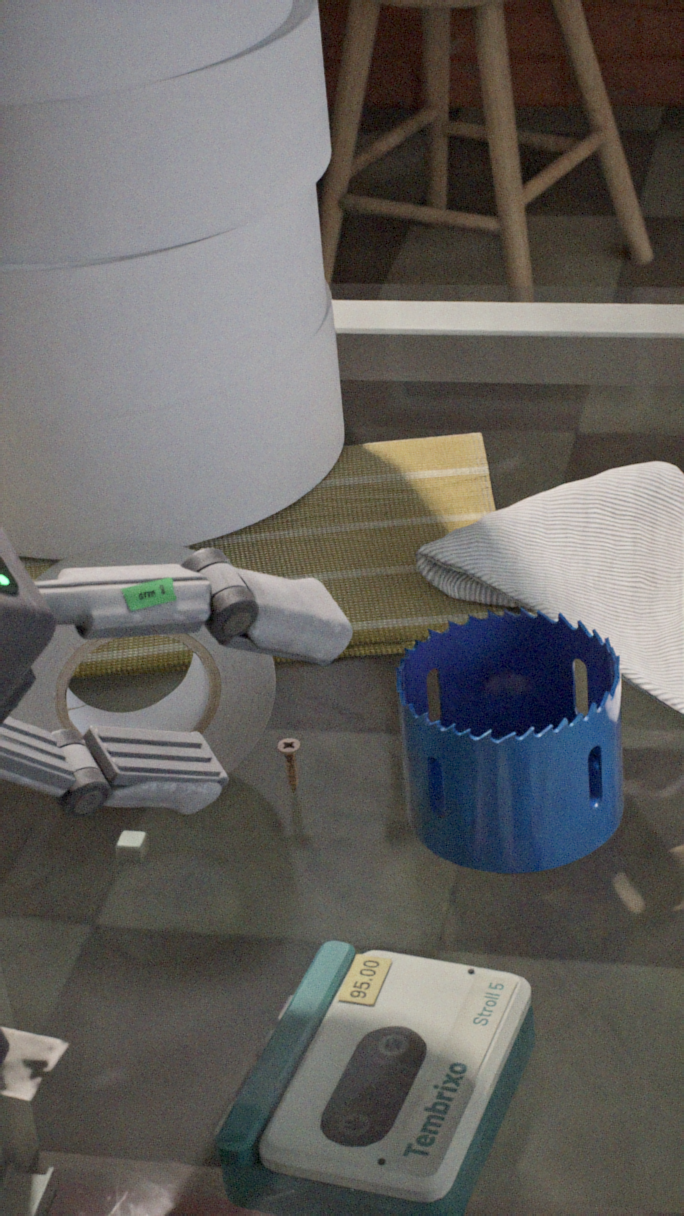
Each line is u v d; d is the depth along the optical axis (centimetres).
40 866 219.5
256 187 72.5
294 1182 85.6
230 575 51.6
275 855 217.8
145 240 71.3
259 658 64.3
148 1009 202.0
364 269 320.9
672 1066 190.8
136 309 72.0
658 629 70.5
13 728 52.3
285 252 74.7
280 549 76.5
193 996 202.8
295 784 65.9
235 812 223.7
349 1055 88.8
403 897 211.2
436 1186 83.4
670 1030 194.2
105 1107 192.7
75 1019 201.7
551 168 294.9
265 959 206.0
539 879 211.6
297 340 76.4
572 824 61.8
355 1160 84.4
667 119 355.2
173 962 206.7
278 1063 88.8
